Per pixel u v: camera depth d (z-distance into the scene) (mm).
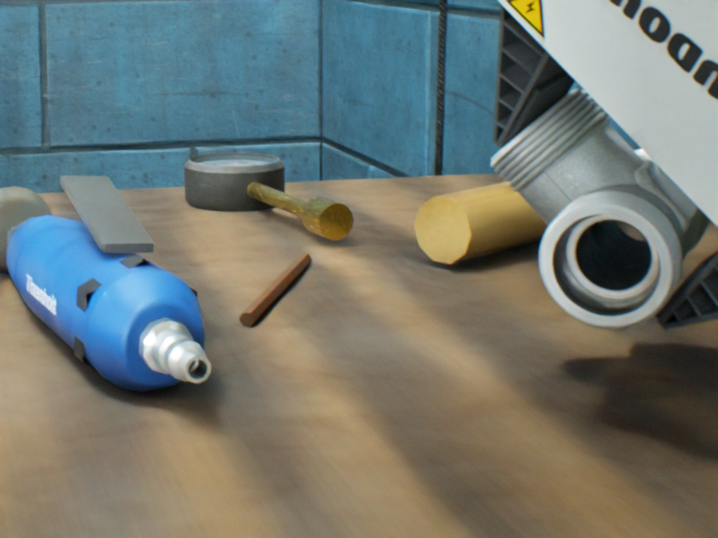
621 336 487
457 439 392
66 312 451
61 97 1946
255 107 1987
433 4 1575
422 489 357
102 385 445
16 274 511
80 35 1941
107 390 440
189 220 700
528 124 423
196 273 590
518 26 400
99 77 1951
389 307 531
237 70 1978
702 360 459
